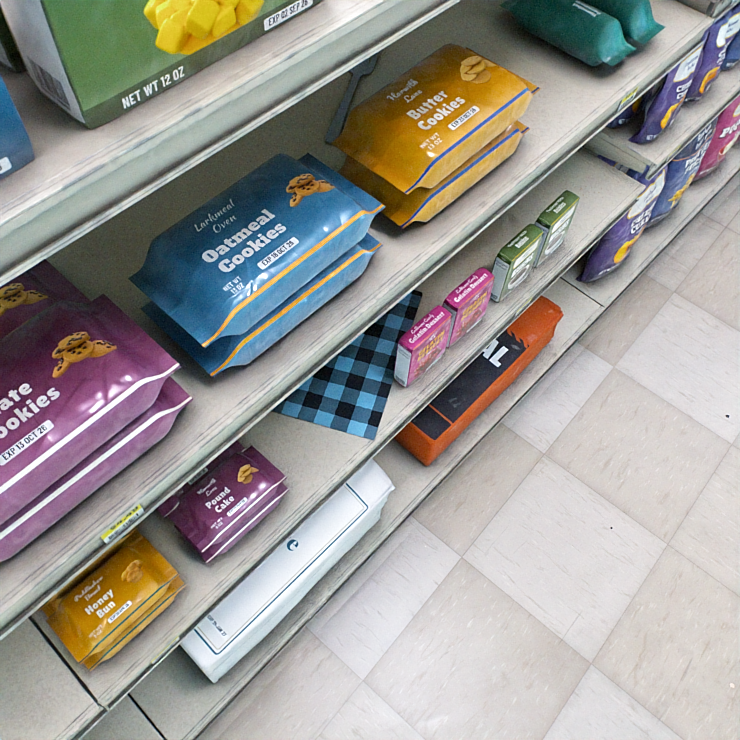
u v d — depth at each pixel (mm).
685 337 1749
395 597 1387
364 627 1355
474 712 1285
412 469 1369
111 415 566
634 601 1402
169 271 651
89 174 408
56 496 580
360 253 730
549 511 1494
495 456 1557
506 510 1492
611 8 975
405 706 1285
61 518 615
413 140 737
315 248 659
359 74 946
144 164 442
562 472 1543
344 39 511
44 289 696
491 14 1042
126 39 402
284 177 696
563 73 975
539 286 1185
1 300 670
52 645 879
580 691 1311
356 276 749
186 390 687
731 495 1531
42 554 598
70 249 774
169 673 1160
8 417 547
